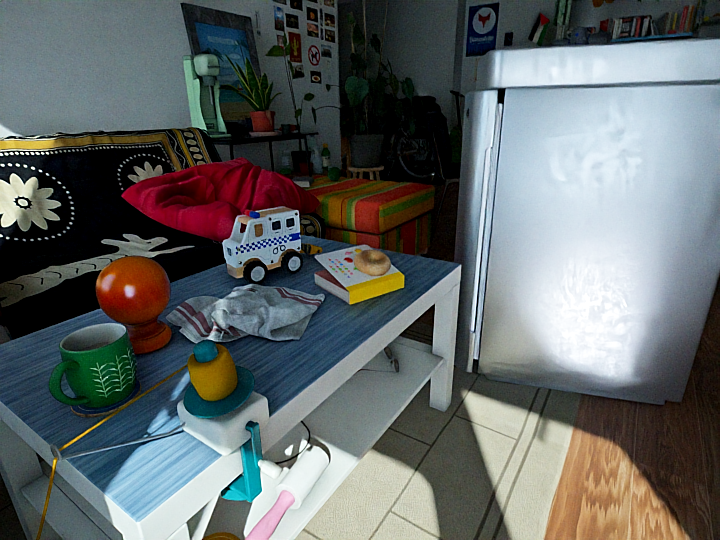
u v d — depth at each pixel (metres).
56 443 0.529
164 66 2.412
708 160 0.996
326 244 1.303
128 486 0.466
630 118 1.011
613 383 1.242
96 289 0.684
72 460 0.502
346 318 0.835
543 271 1.190
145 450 0.515
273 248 1.027
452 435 1.154
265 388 0.627
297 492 0.718
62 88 2.022
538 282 1.205
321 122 3.633
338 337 0.765
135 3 2.223
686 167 1.013
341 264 0.964
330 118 3.724
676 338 1.150
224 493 0.587
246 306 0.821
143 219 1.784
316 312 0.862
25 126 1.930
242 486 0.565
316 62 3.445
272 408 0.584
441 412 1.243
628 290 1.144
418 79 5.993
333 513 0.937
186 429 0.531
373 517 0.926
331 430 0.917
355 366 0.740
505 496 0.970
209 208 1.529
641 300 1.143
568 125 1.053
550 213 1.134
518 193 1.139
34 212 1.505
